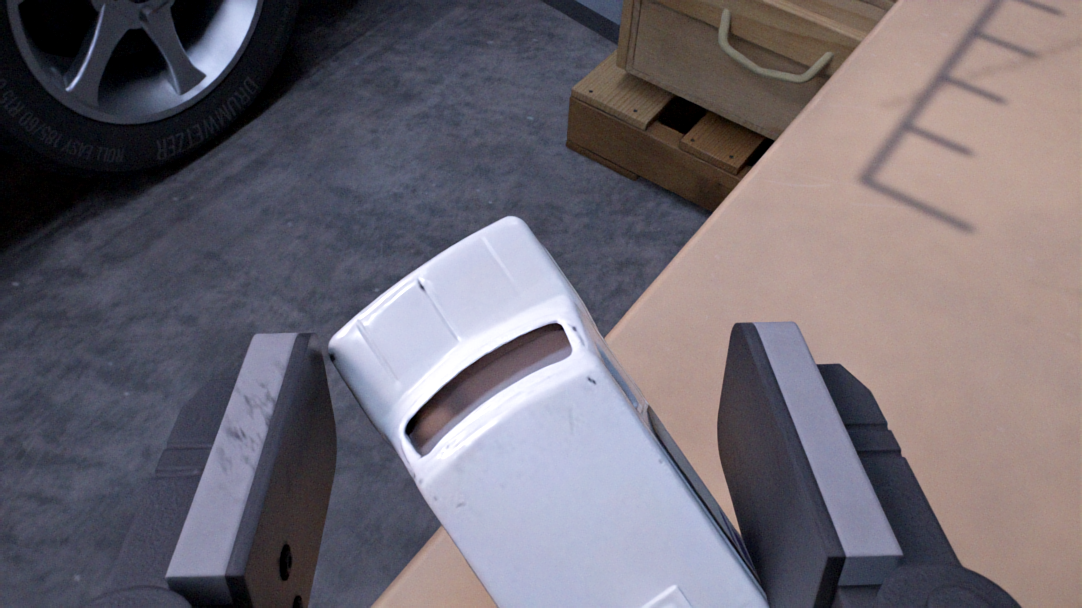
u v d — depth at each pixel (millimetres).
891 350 179
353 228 1369
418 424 105
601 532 95
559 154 1486
